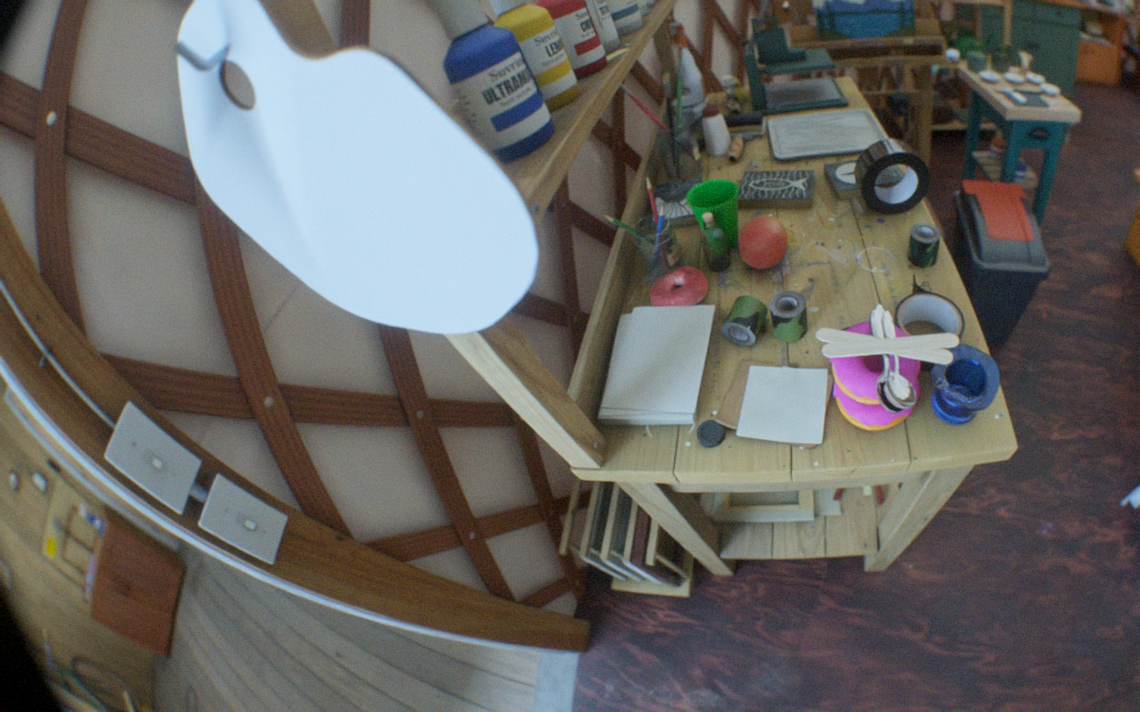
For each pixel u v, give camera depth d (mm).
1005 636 799
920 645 884
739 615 1101
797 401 529
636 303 726
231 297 396
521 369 404
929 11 1290
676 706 949
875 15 1331
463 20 242
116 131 190
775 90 1135
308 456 502
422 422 728
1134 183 1678
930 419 465
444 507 803
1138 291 1289
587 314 1240
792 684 922
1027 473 1084
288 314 511
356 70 157
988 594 903
